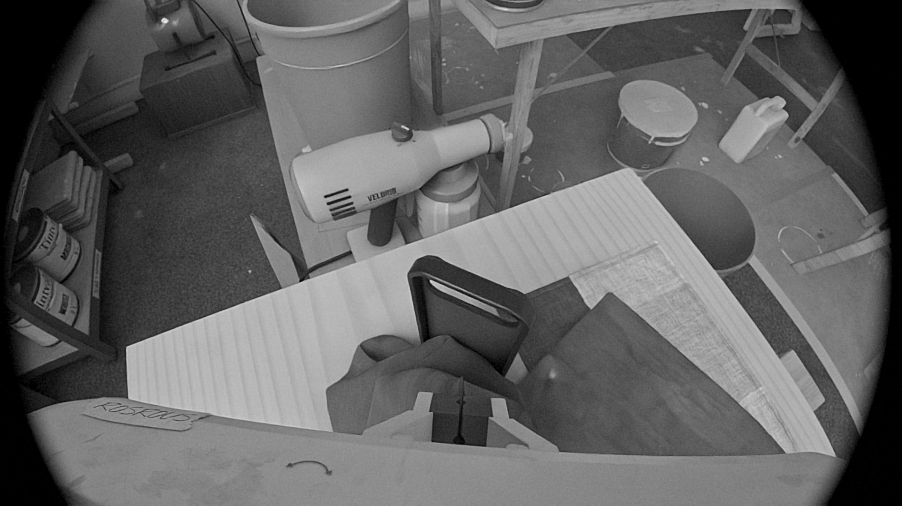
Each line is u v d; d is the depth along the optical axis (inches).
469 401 5.01
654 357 13.51
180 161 59.87
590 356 13.53
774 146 61.28
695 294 14.89
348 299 14.94
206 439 3.02
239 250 51.27
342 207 18.40
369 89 22.11
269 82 34.72
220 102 61.70
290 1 23.22
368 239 24.22
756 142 54.40
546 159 58.89
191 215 54.34
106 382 42.22
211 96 60.16
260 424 3.42
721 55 74.91
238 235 52.47
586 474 2.94
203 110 61.46
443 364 11.64
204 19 63.75
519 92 28.45
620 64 71.65
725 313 14.51
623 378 13.15
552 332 14.19
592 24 23.43
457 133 19.63
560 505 2.58
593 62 71.70
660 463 3.10
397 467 2.93
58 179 44.76
